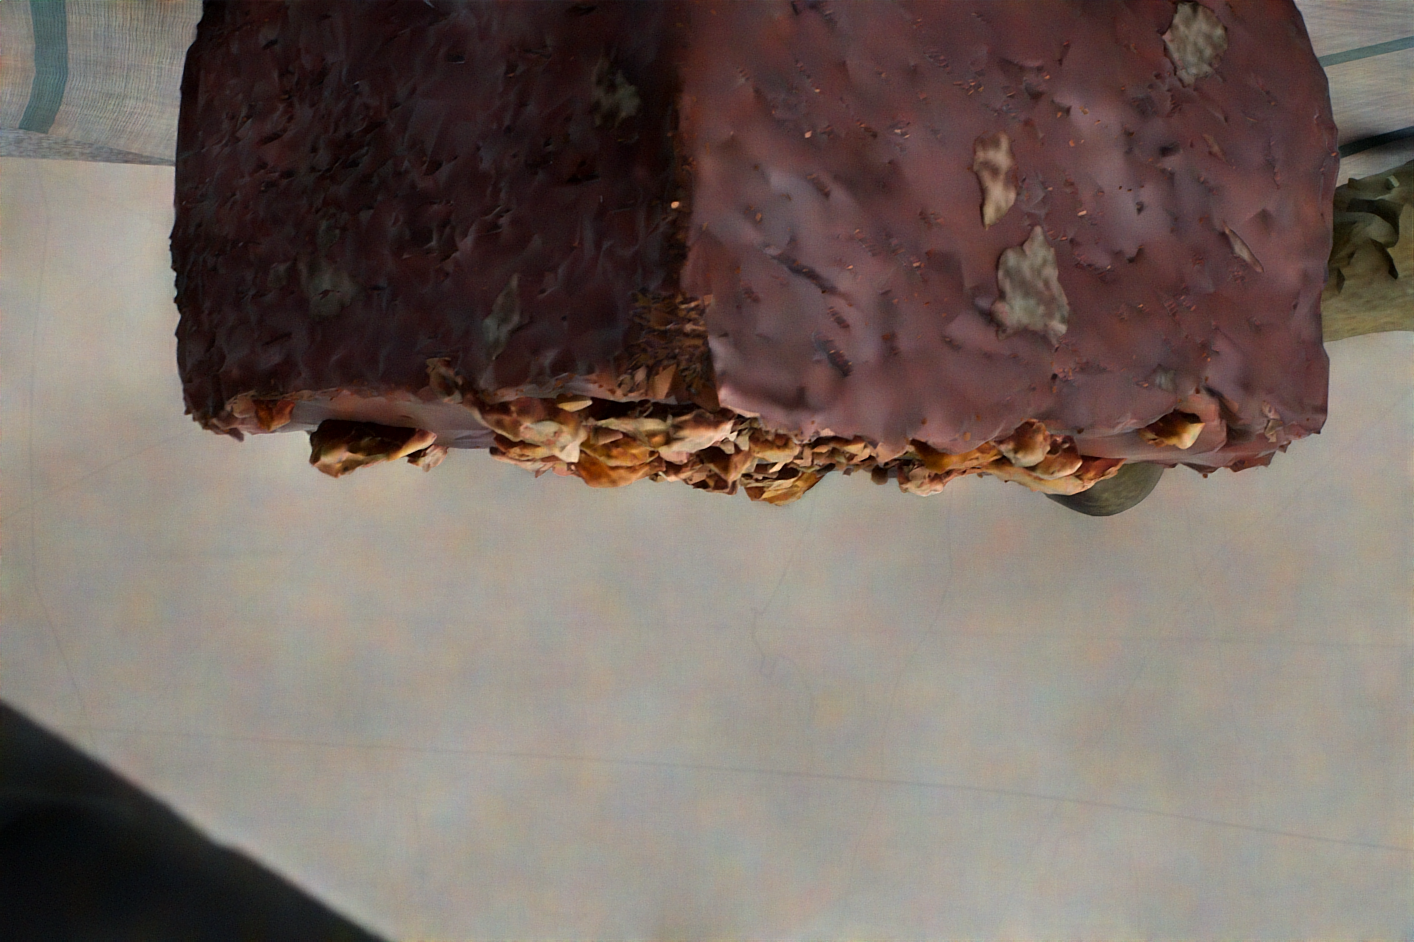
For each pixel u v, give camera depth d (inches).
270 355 7.25
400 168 6.85
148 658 16.19
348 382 7.00
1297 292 7.34
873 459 7.88
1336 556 17.82
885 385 6.46
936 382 6.58
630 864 16.86
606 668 16.80
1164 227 7.04
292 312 7.17
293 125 7.23
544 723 16.72
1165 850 17.61
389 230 6.87
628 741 16.84
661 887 16.91
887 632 17.17
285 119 7.27
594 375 6.34
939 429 6.59
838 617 17.10
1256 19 7.19
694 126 6.10
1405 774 17.97
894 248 6.43
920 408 6.54
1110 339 6.93
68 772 2.02
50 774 2.00
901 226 6.45
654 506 16.83
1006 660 17.35
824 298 6.33
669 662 16.88
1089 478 7.46
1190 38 7.06
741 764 17.00
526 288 6.50
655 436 6.58
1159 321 7.02
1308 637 17.79
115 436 16.12
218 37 7.47
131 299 16.12
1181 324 7.08
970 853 17.33
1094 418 6.92
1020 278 6.71
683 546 16.88
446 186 6.71
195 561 16.24
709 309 6.15
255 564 16.32
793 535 17.03
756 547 16.98
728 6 6.14
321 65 7.15
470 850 16.64
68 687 16.10
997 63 6.62
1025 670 17.38
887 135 6.44
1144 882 17.59
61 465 16.05
